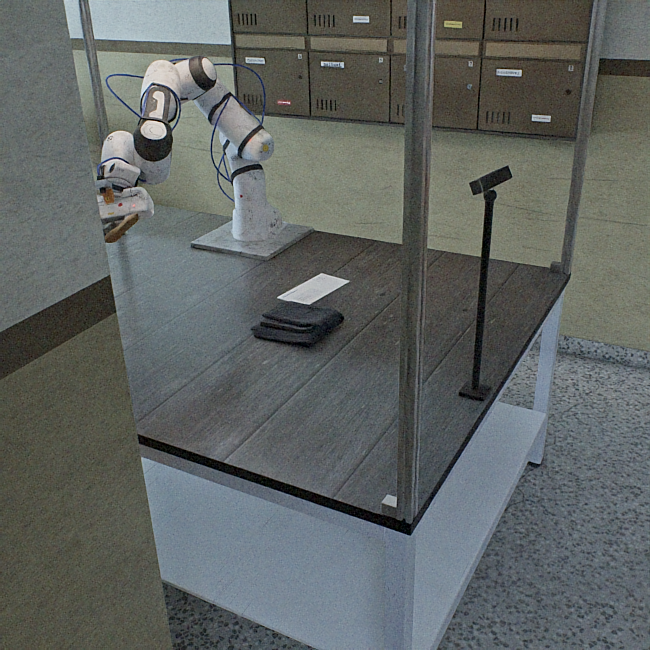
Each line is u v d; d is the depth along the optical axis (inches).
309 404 68.07
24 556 40.97
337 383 71.19
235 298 88.88
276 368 73.99
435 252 100.37
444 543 79.79
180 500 87.02
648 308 124.73
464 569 76.44
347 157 138.66
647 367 128.60
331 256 100.01
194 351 77.51
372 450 61.69
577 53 108.06
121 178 76.59
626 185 118.29
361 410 66.99
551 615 82.58
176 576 76.56
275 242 103.36
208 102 93.59
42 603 42.95
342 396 69.13
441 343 77.73
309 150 141.72
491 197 60.19
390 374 72.42
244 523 83.30
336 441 62.92
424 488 57.26
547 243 128.02
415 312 46.24
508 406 102.77
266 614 71.94
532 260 130.50
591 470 104.73
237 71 134.98
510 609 83.45
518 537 93.39
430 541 80.10
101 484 45.56
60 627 44.72
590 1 104.76
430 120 41.66
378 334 79.85
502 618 82.37
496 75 114.42
